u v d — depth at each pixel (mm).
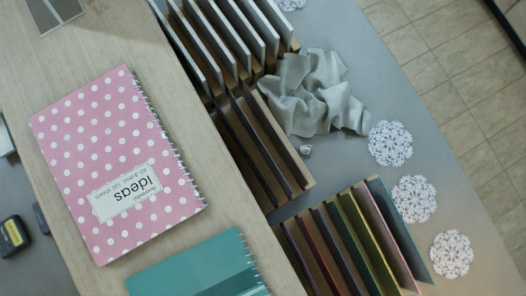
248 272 468
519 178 1761
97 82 515
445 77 1860
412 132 882
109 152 497
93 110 508
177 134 513
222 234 477
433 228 840
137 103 509
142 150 497
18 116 520
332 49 921
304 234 754
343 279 759
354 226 765
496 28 1913
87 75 530
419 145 876
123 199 486
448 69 1868
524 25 1712
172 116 518
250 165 780
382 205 751
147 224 480
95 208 484
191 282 467
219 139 511
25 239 822
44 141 501
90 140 500
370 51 920
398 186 859
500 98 1838
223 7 838
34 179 504
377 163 869
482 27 1914
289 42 810
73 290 823
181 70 530
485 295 809
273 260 482
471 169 1772
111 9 549
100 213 483
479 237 834
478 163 1777
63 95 525
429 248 832
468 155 1785
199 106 520
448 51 1886
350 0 946
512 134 1803
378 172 865
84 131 503
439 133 881
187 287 466
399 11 1929
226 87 845
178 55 849
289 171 799
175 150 505
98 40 540
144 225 480
